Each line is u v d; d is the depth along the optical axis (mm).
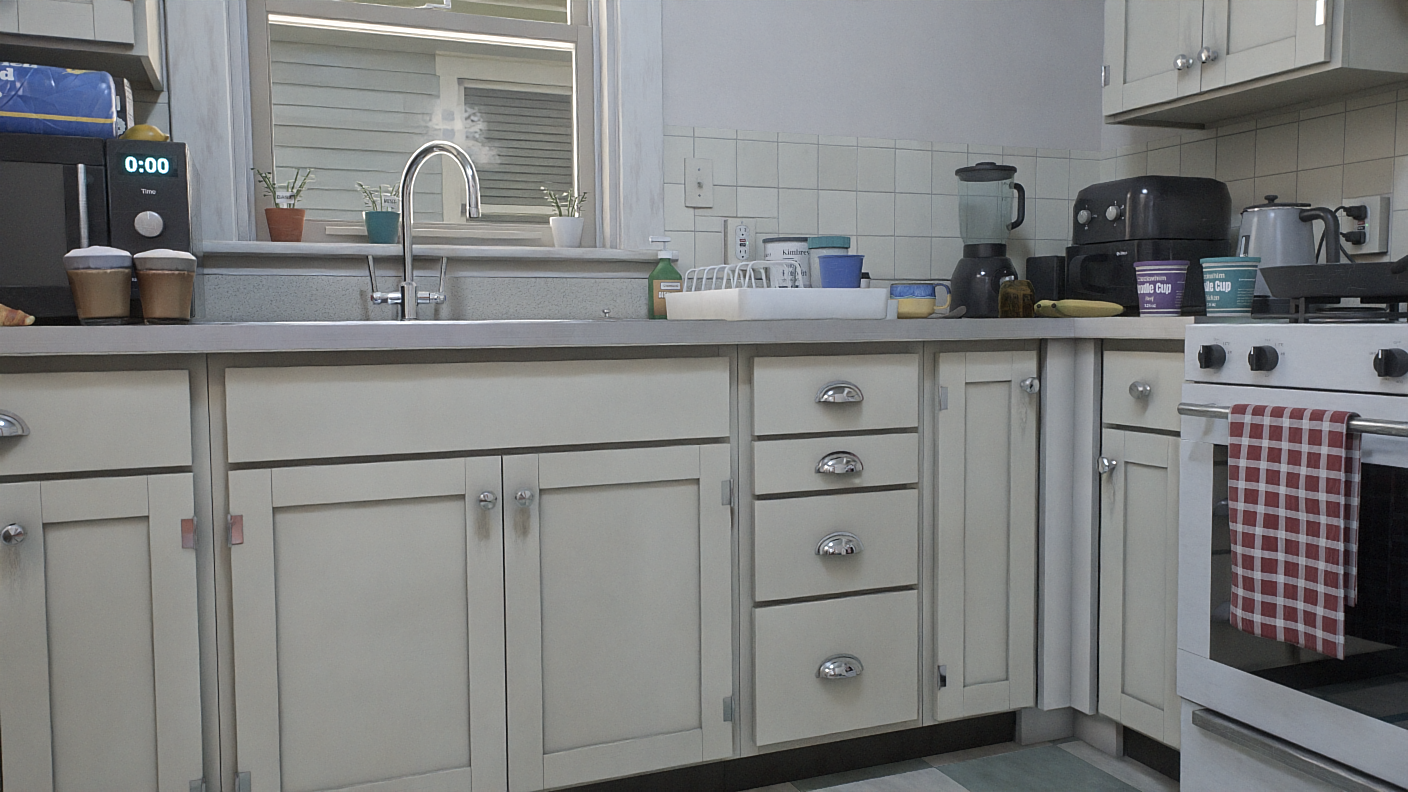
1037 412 2233
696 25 2527
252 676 1676
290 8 2258
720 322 1902
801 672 2038
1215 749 1879
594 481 1864
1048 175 2924
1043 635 2247
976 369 2147
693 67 2530
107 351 1551
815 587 2039
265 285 2191
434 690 1790
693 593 1954
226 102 2150
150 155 1694
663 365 1900
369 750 1756
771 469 1990
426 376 1748
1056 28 2909
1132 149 2878
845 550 2027
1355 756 1630
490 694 1817
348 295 2252
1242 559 1703
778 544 2004
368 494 1724
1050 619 2248
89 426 1574
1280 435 1651
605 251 2424
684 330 1878
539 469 1826
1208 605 1869
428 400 1752
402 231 2208
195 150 2133
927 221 2790
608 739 1909
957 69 2801
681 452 1921
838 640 2064
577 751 1881
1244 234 2173
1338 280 1687
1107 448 2159
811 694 2049
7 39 1769
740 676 2012
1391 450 1561
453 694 1802
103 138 1753
